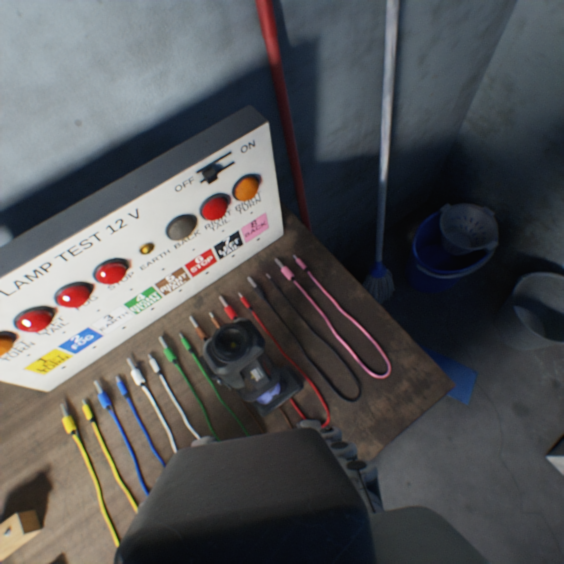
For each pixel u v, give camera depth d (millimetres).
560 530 1242
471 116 1383
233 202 604
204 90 657
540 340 1316
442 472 1346
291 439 70
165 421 643
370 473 131
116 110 589
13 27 442
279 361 671
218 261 708
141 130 641
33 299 498
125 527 578
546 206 1341
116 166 663
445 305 1620
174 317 728
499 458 1349
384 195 1124
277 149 892
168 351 684
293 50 710
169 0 521
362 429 609
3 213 601
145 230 530
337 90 867
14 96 494
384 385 636
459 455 1364
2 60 459
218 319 717
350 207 1380
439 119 1292
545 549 1223
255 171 580
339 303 709
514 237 1545
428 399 620
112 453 627
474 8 953
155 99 615
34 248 458
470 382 1468
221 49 621
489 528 1261
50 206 642
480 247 1412
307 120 881
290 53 711
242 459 63
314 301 716
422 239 1656
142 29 527
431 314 1608
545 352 1496
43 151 568
